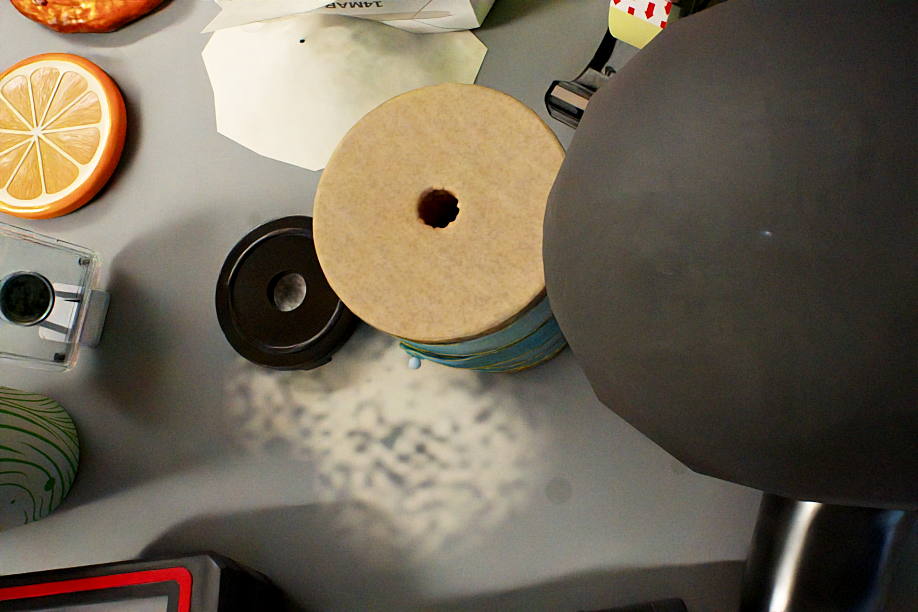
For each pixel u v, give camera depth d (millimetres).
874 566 209
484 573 264
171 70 333
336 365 290
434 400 279
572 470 264
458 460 274
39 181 329
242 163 316
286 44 292
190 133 325
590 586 256
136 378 309
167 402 304
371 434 283
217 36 328
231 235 311
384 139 205
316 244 204
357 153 206
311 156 306
